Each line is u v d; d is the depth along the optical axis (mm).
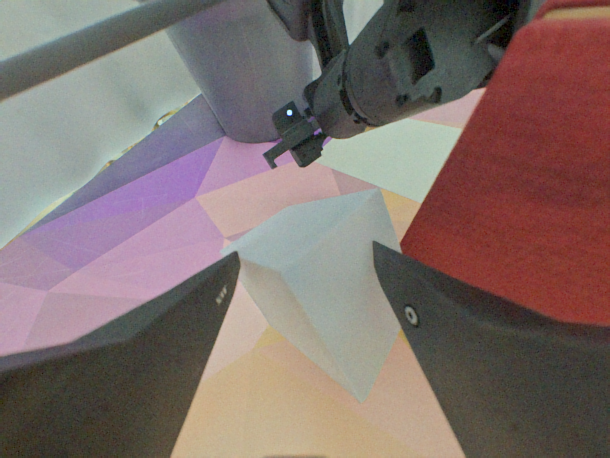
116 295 257
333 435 153
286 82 346
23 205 376
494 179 68
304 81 375
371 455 144
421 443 144
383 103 104
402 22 76
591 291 73
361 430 152
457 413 53
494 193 71
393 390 163
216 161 412
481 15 84
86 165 440
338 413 160
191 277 75
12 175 359
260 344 197
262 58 303
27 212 381
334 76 130
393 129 382
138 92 542
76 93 417
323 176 333
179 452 161
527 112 53
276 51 305
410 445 144
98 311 247
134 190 394
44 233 356
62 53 52
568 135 51
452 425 56
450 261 109
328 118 156
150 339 52
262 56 301
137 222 335
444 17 80
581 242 65
